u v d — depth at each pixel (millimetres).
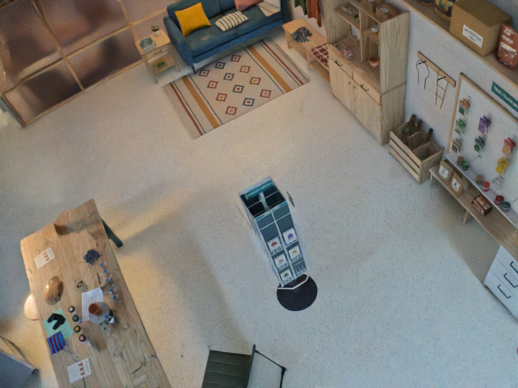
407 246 4827
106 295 3804
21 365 3918
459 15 3262
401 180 5279
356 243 4869
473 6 3213
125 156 5666
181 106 6092
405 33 4369
